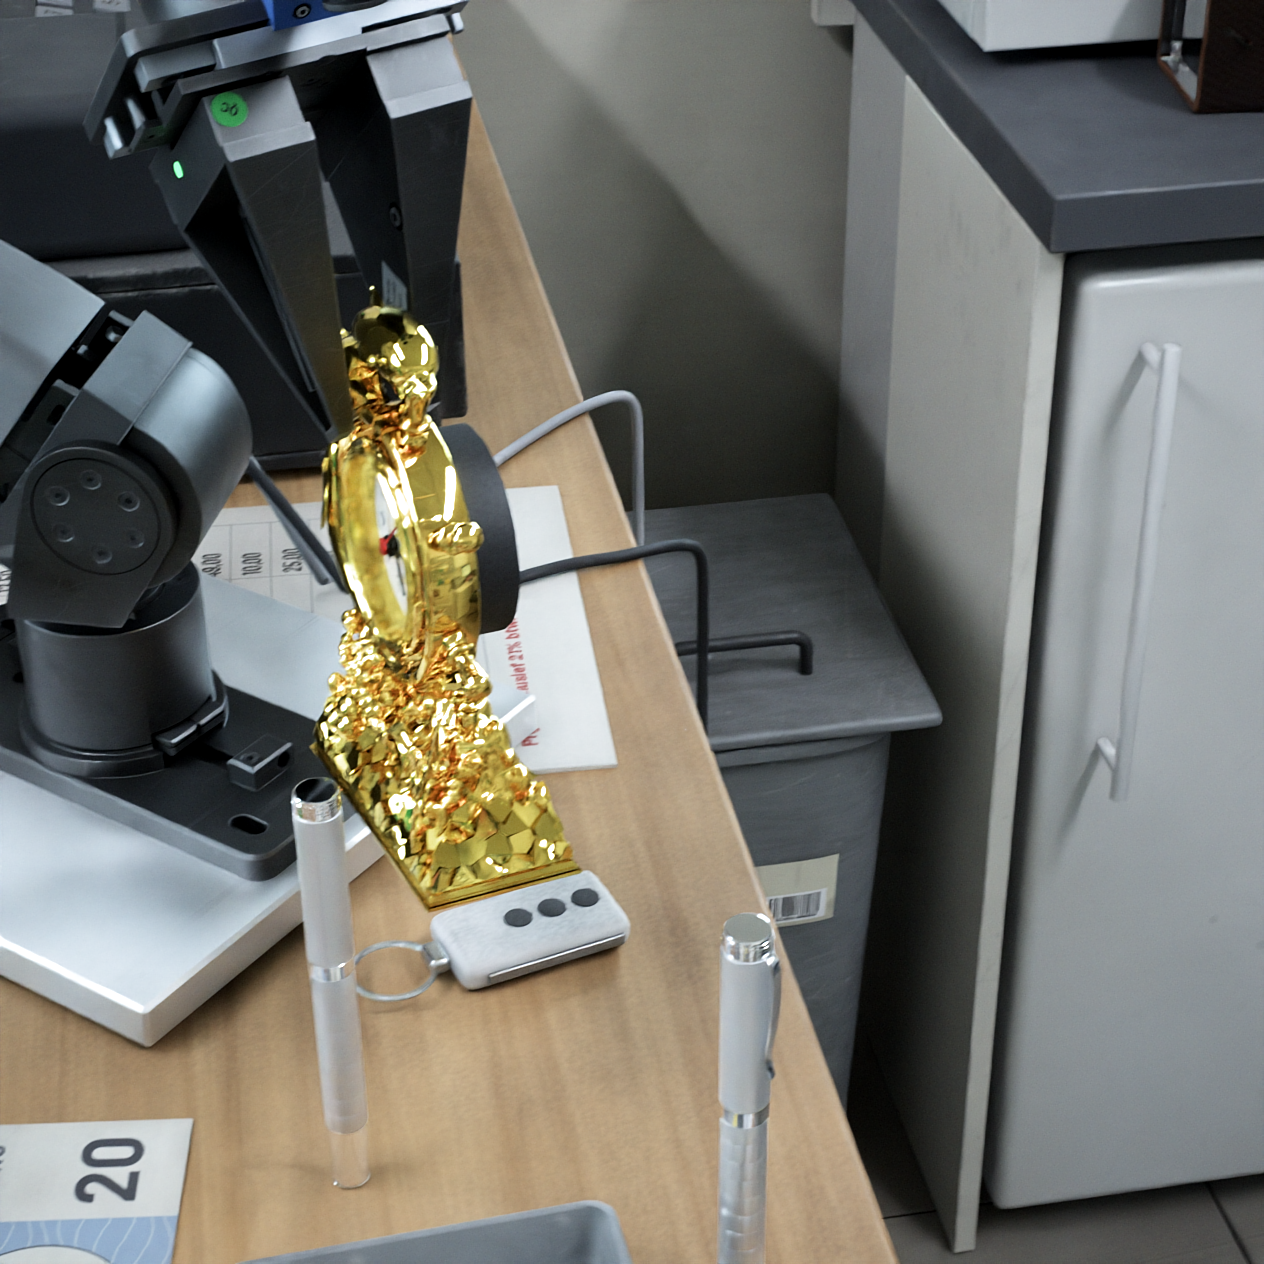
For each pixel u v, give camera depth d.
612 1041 0.786
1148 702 1.718
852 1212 0.723
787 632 1.736
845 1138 0.749
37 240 1.025
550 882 0.835
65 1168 0.739
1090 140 1.559
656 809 0.889
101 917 0.811
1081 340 1.561
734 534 1.919
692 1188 0.732
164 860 0.836
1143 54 1.690
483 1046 0.785
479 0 1.984
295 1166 0.741
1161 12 1.655
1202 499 1.637
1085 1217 2.015
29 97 1.003
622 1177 0.736
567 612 0.997
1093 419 1.589
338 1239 0.716
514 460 1.109
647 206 2.103
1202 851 1.799
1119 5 1.652
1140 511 1.633
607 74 2.036
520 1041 0.786
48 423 0.793
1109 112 1.599
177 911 0.813
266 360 1.060
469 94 0.686
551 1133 0.752
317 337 0.697
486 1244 0.690
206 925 0.807
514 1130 0.753
